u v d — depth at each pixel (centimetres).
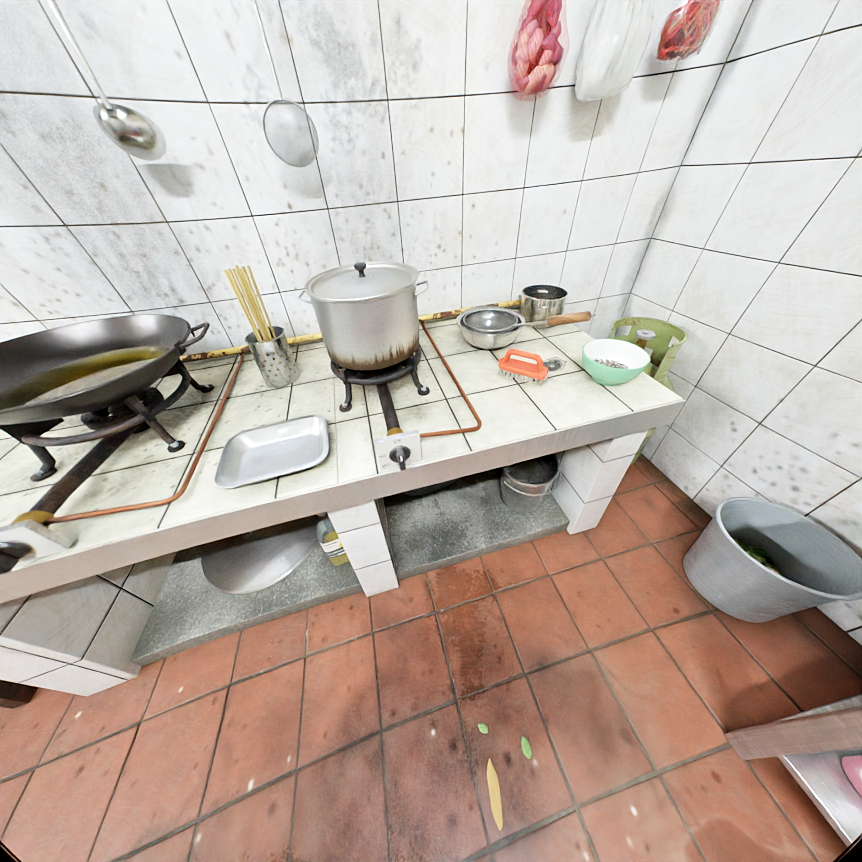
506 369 82.0
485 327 101.8
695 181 100.2
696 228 101.8
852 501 83.2
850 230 75.1
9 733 86.5
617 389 77.7
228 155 74.8
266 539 108.9
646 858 66.1
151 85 66.9
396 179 85.4
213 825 71.9
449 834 68.2
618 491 126.0
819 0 75.2
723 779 72.8
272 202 81.6
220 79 68.2
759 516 93.6
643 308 124.5
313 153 71.8
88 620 81.0
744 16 86.3
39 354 73.1
